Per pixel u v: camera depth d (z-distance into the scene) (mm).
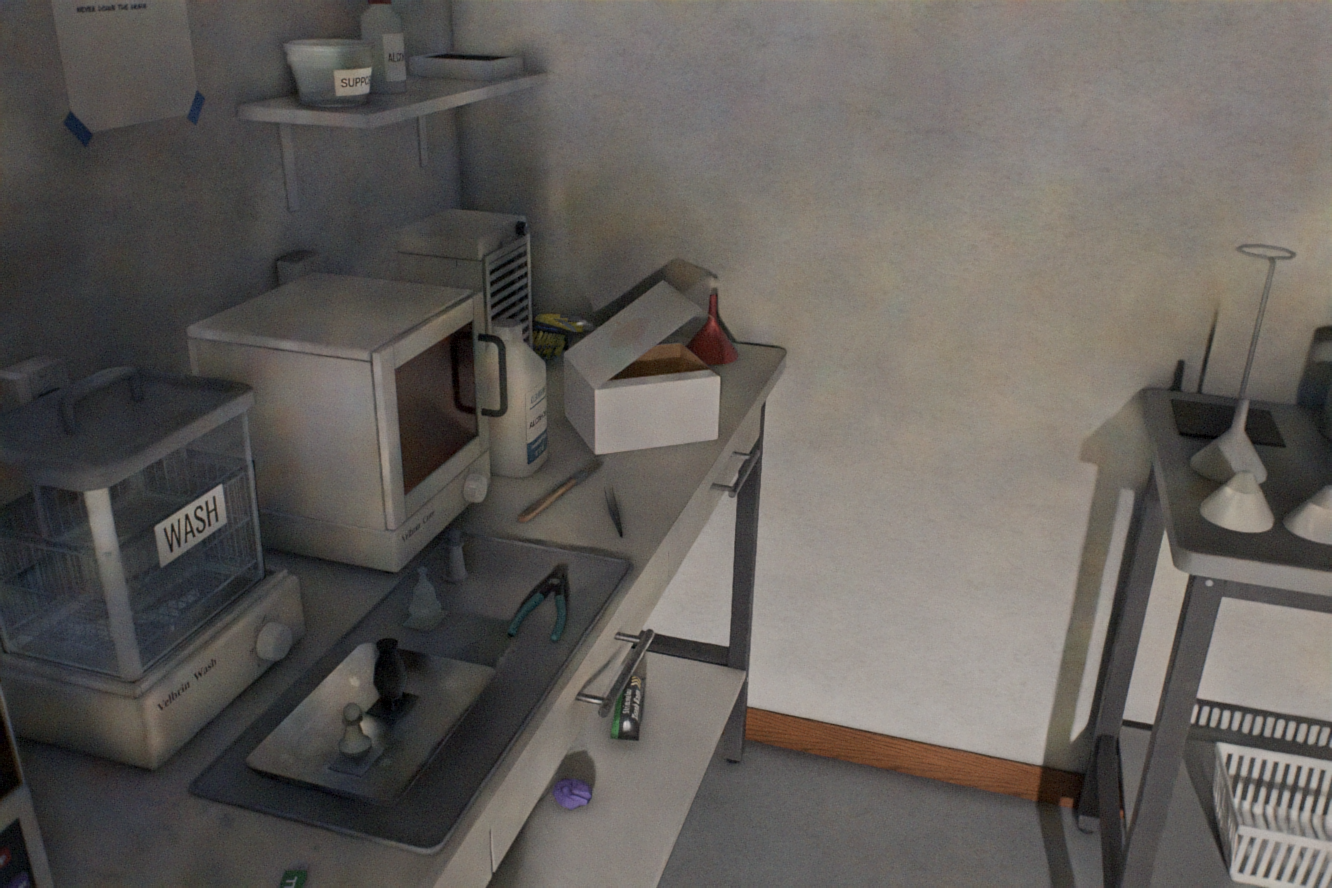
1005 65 1828
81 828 937
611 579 1318
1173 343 1913
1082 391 1989
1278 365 1878
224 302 1574
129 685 970
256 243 1623
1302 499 1557
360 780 992
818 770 2392
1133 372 1951
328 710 1074
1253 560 1397
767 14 1906
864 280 2028
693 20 1946
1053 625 2172
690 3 1936
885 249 1996
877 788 2345
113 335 1385
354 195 1845
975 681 2268
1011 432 2054
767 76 1944
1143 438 1988
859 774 2383
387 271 1976
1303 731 2105
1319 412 1857
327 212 1779
